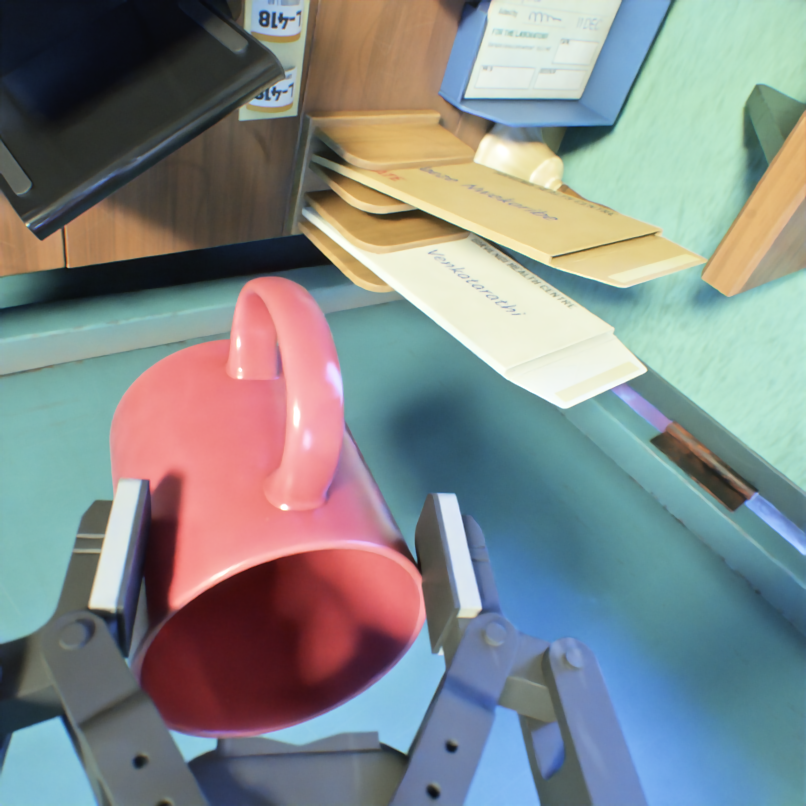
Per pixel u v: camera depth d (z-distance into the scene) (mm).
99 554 154
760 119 480
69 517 449
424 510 191
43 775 340
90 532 157
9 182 285
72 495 462
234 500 173
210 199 459
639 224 415
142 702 123
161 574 166
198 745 372
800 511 609
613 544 590
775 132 438
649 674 500
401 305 772
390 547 178
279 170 479
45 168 288
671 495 642
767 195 386
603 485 646
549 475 632
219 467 183
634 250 386
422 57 492
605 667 493
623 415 678
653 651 517
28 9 314
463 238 516
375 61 469
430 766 126
